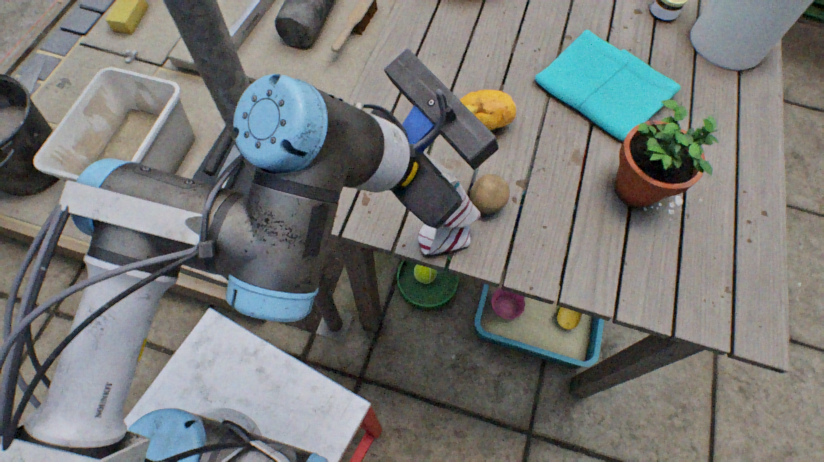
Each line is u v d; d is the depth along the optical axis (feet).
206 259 1.123
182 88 5.128
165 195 1.128
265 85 1.037
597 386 3.838
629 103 2.643
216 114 4.999
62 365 1.107
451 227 2.101
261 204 1.091
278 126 1.016
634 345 3.182
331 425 2.427
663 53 2.897
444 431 4.157
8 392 1.040
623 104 2.638
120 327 1.127
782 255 2.349
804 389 4.419
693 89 2.800
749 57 2.765
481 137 1.350
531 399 4.294
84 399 1.096
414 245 2.298
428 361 4.403
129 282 1.124
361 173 1.241
